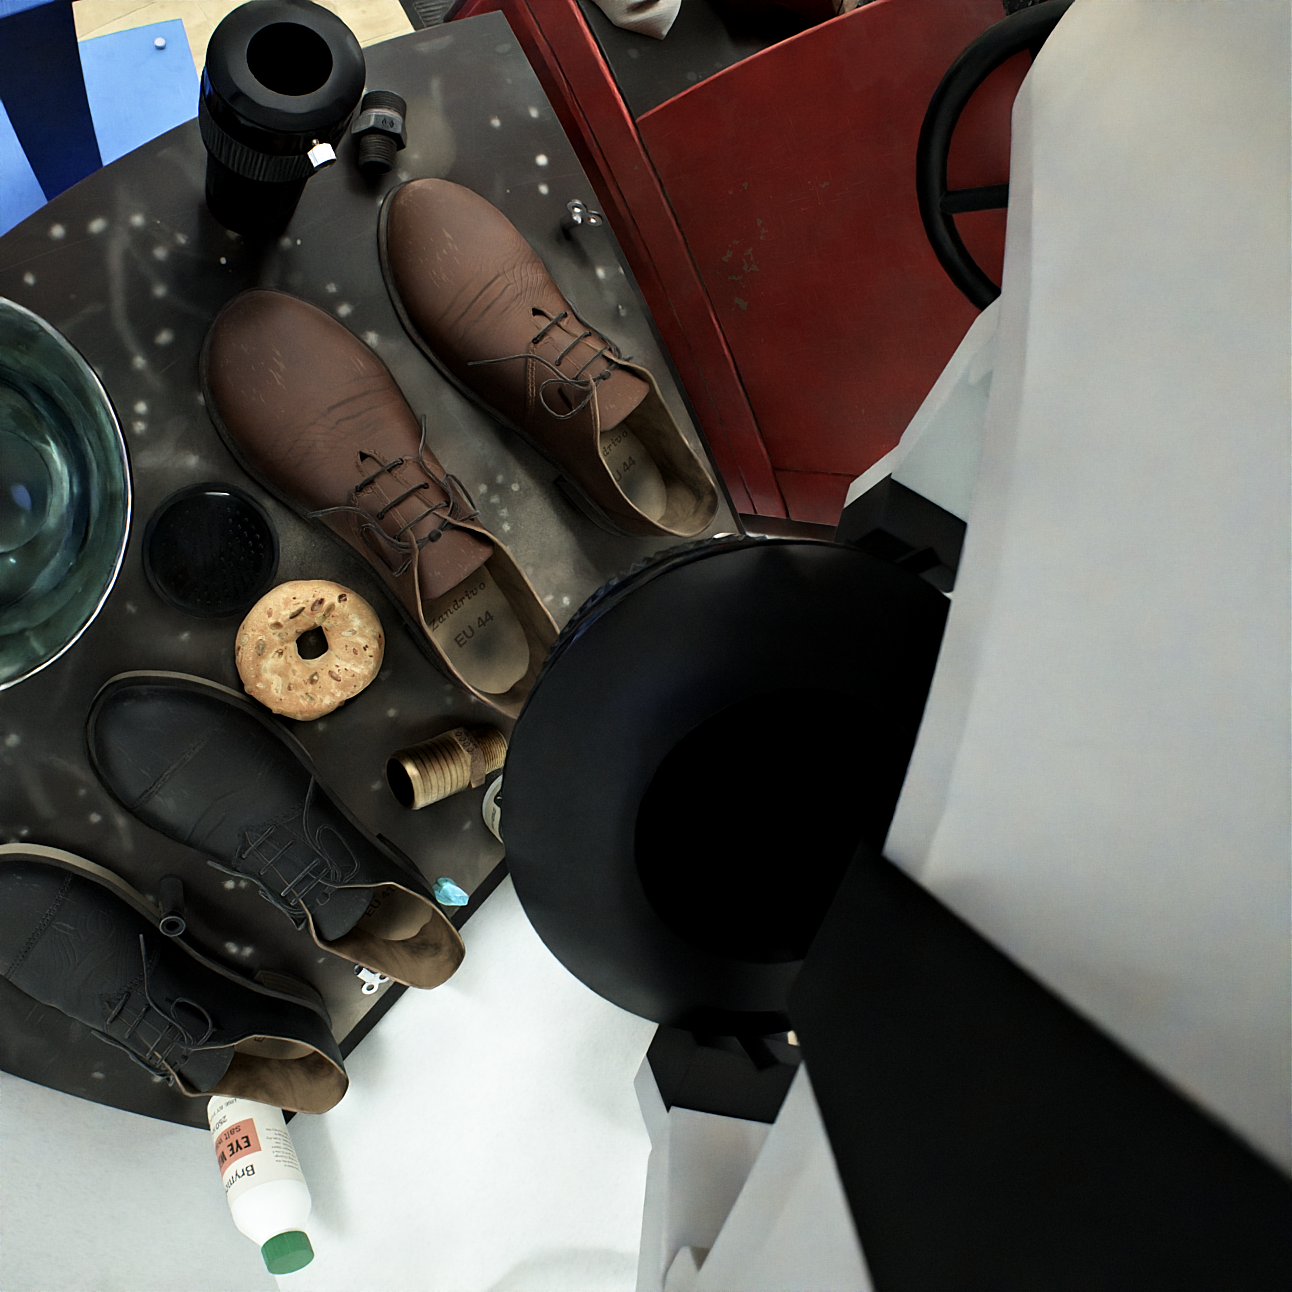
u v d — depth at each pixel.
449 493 0.280
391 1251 0.284
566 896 0.055
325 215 0.250
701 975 0.057
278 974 0.338
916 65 0.227
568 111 0.381
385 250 0.276
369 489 0.266
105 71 0.477
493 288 0.291
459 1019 0.409
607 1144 0.304
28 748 0.215
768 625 0.051
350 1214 0.311
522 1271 0.257
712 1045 0.058
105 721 0.222
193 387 0.236
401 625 0.357
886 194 0.303
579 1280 0.245
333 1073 0.324
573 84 0.357
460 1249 0.276
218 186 0.184
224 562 0.263
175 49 0.532
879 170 0.293
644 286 0.499
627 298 0.401
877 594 0.052
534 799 0.053
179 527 0.242
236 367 0.227
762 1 0.362
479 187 0.301
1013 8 0.165
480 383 0.327
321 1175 0.341
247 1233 0.238
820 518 0.597
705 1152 0.050
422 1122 0.354
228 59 0.117
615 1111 0.319
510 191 0.315
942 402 0.063
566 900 0.055
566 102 0.375
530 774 0.053
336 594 0.300
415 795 0.338
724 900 0.069
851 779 0.078
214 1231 0.280
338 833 0.298
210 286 0.225
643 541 0.481
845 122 0.279
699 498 0.407
